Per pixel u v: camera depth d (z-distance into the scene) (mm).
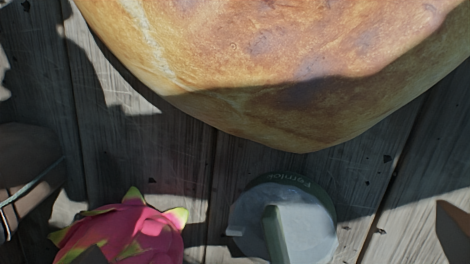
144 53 151
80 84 233
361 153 190
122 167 256
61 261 179
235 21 140
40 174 243
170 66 151
